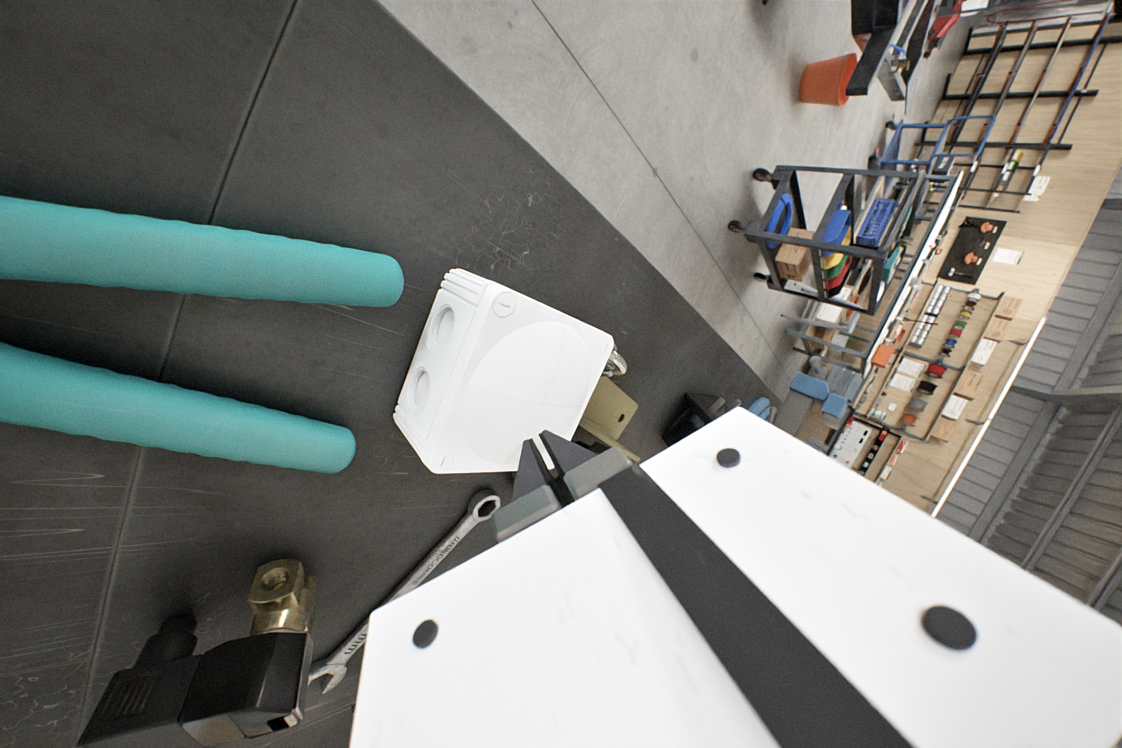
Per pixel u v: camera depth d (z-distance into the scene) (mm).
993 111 5090
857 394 5074
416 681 68
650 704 53
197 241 119
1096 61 4401
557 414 233
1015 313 4387
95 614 152
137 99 107
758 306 3147
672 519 77
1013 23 5300
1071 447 3953
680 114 1542
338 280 155
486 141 194
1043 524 3836
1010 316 4412
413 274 198
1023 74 4923
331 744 305
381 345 202
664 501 82
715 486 84
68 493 132
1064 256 4360
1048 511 3854
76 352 120
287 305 163
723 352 558
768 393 874
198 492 165
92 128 103
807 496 73
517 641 68
